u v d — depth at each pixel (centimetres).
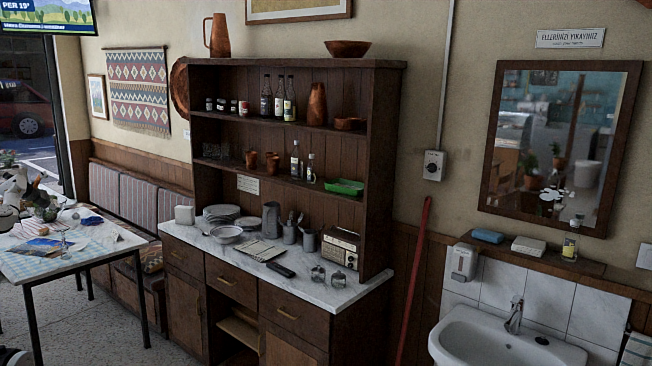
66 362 258.9
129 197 355.9
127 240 256.9
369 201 177.6
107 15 340.6
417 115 179.9
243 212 267.9
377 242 189.9
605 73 132.6
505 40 151.9
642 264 136.9
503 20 151.1
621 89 130.8
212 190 271.4
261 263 203.8
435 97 173.1
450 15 161.6
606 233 141.6
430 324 195.2
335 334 172.9
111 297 332.9
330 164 213.4
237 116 226.6
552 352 150.1
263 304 197.3
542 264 156.8
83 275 366.1
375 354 205.7
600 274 135.7
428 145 179.1
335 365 177.7
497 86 154.4
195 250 228.2
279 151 235.9
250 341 222.7
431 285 191.0
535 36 145.5
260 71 233.8
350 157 204.3
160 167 330.7
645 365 136.3
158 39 298.7
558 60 140.5
